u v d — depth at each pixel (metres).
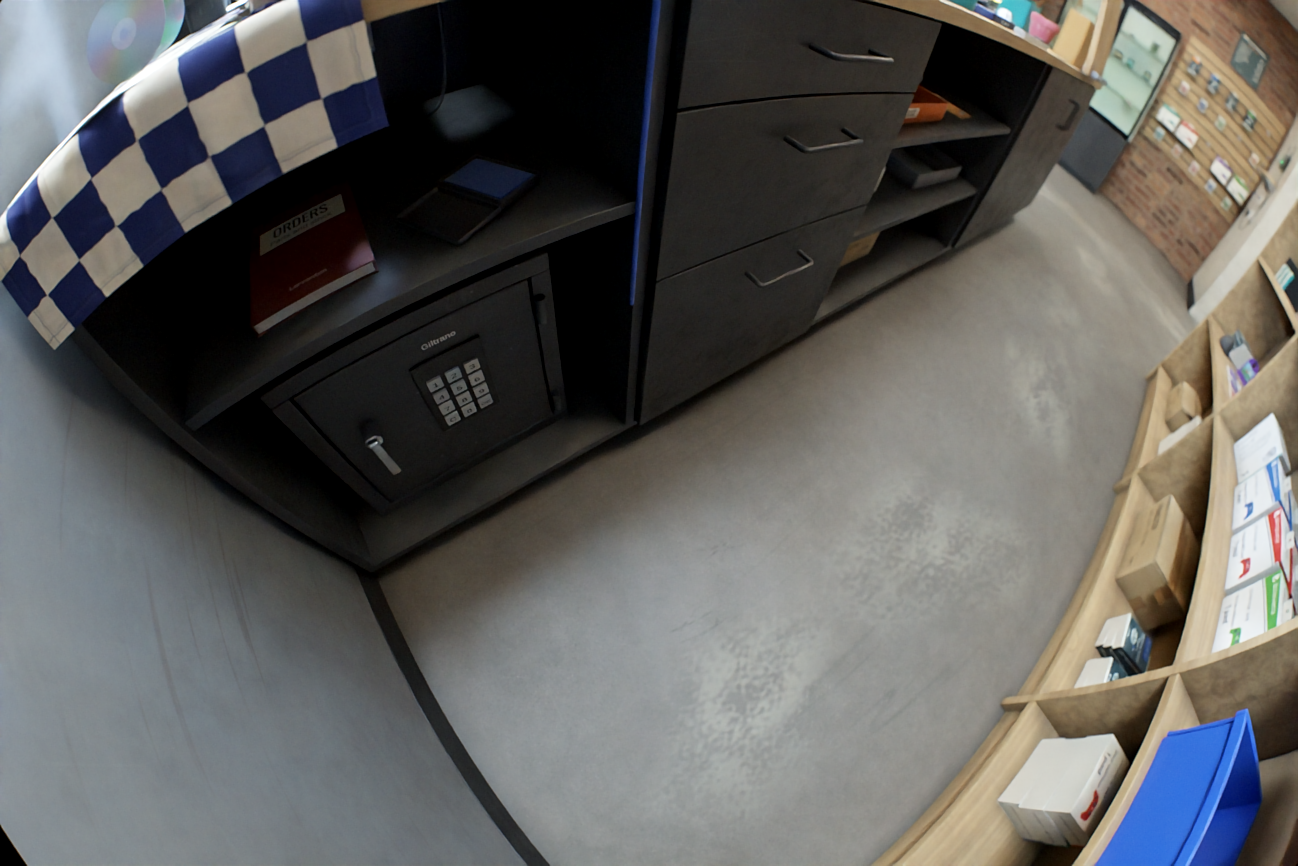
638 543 0.943
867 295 1.401
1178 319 1.884
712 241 0.626
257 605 0.375
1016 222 1.909
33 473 0.110
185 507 0.317
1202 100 1.337
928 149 1.249
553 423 0.943
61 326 0.137
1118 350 1.513
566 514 0.959
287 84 0.181
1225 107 1.162
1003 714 0.770
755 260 0.731
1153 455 1.066
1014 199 1.519
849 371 1.228
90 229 0.127
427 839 0.369
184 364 0.351
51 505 0.123
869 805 0.678
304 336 0.385
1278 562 0.295
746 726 0.768
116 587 0.170
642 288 0.647
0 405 0.080
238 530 0.411
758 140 0.513
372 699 0.510
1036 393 1.283
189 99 0.137
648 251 0.593
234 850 0.127
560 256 0.816
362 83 0.216
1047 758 0.565
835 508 1.019
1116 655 0.674
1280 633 0.175
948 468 1.100
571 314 0.914
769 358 1.221
